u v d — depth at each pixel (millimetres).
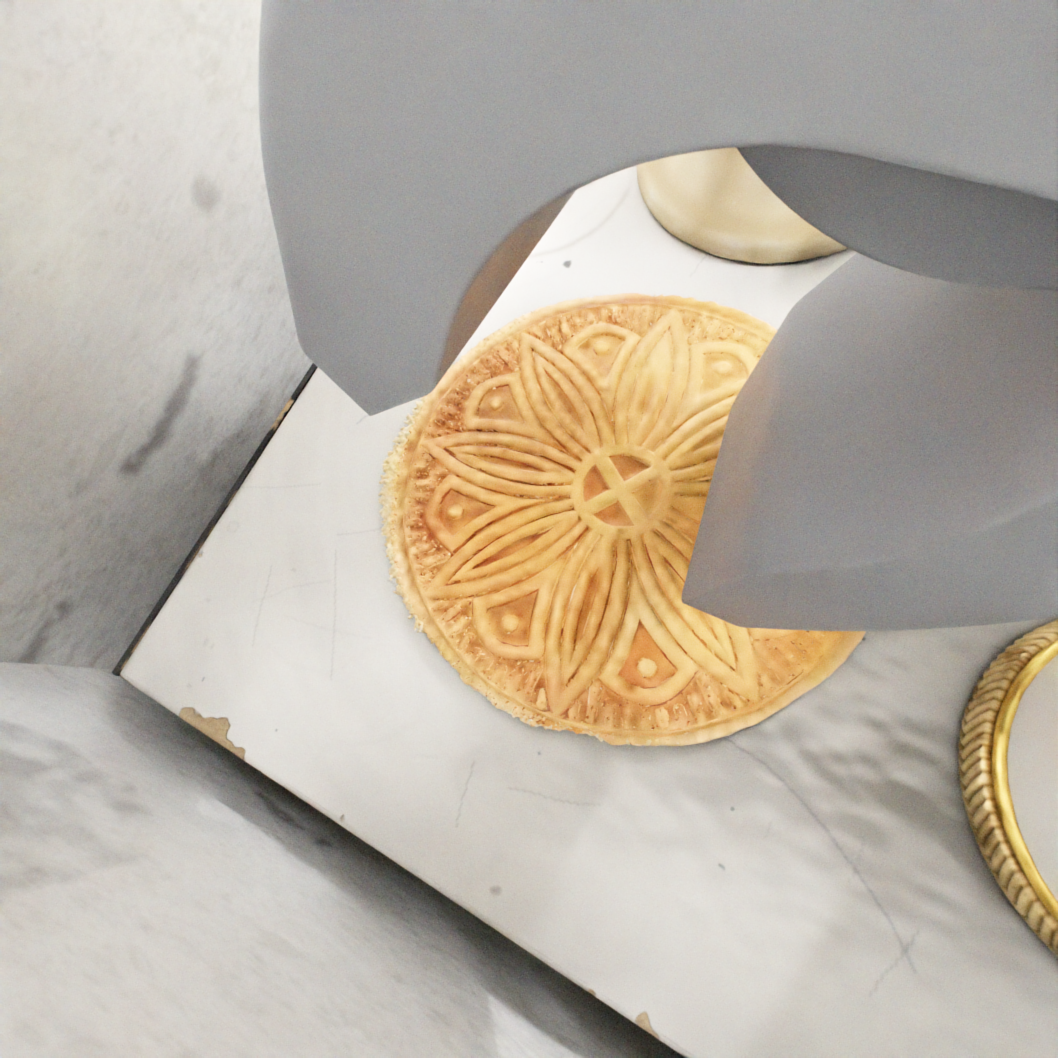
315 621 138
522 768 118
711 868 107
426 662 130
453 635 127
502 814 116
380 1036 87
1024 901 93
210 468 187
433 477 143
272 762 128
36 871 86
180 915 92
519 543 133
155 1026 71
